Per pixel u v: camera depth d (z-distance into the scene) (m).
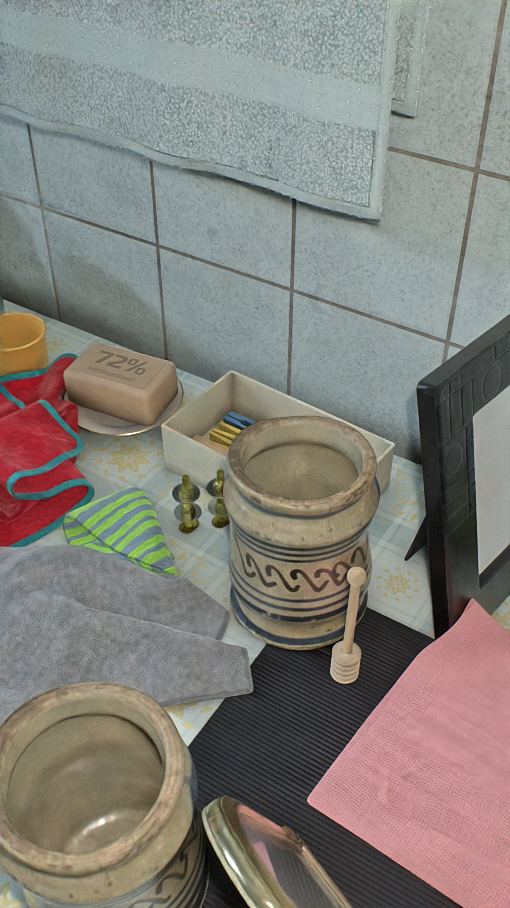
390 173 0.676
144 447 0.821
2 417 0.814
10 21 0.672
